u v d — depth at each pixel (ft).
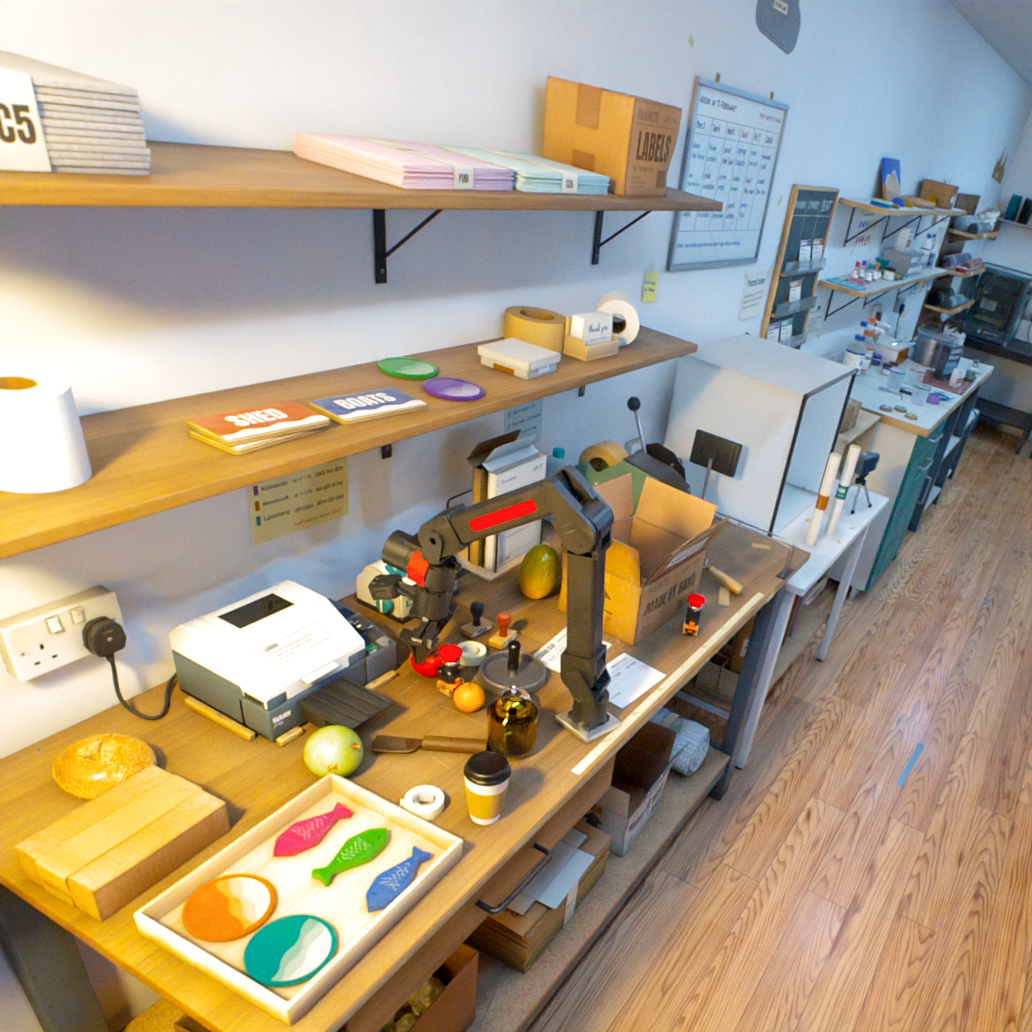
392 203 3.504
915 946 7.632
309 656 4.178
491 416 6.023
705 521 5.844
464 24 4.464
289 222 4.011
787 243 9.625
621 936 7.071
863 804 9.127
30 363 3.267
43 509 2.865
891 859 8.507
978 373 15.143
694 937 7.216
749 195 8.306
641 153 5.106
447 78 4.504
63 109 2.477
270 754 4.059
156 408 3.702
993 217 18.358
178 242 3.587
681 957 7.020
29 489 2.923
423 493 5.688
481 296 5.426
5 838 3.389
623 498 5.908
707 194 7.533
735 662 8.725
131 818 3.379
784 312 10.282
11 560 3.492
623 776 7.679
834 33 8.634
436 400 4.494
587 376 5.427
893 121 11.435
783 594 7.909
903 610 13.199
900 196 12.415
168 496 3.121
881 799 9.259
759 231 8.863
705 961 7.036
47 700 3.876
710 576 6.535
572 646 4.374
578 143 5.069
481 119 4.832
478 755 3.863
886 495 12.110
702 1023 6.555
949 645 12.551
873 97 10.381
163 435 3.502
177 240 3.580
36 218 3.098
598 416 7.405
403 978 3.578
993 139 17.808
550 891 5.934
